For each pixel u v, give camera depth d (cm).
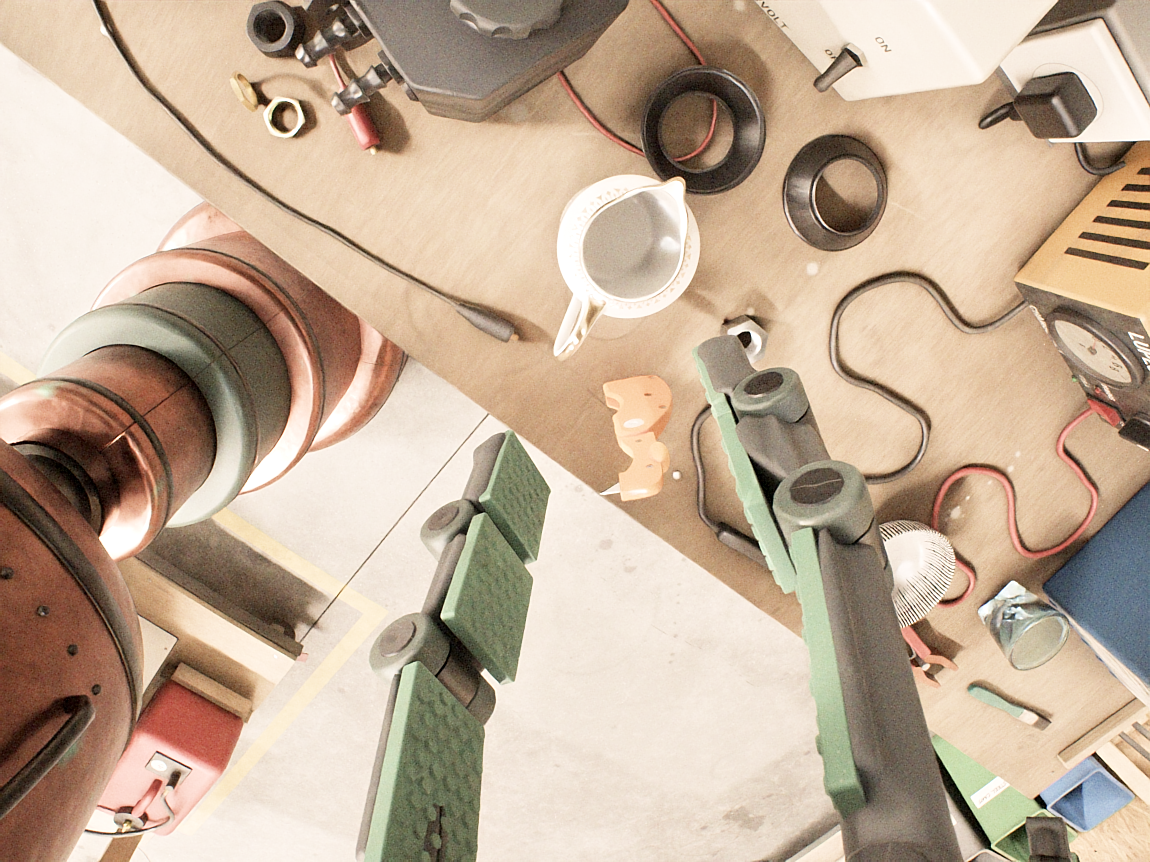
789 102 39.5
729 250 43.0
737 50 37.9
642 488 32.1
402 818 8.9
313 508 146.3
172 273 79.0
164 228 118.4
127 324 65.7
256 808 186.8
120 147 111.2
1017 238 44.5
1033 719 67.0
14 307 120.2
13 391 53.6
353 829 194.2
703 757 193.9
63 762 30.8
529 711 177.8
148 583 130.5
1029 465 53.0
